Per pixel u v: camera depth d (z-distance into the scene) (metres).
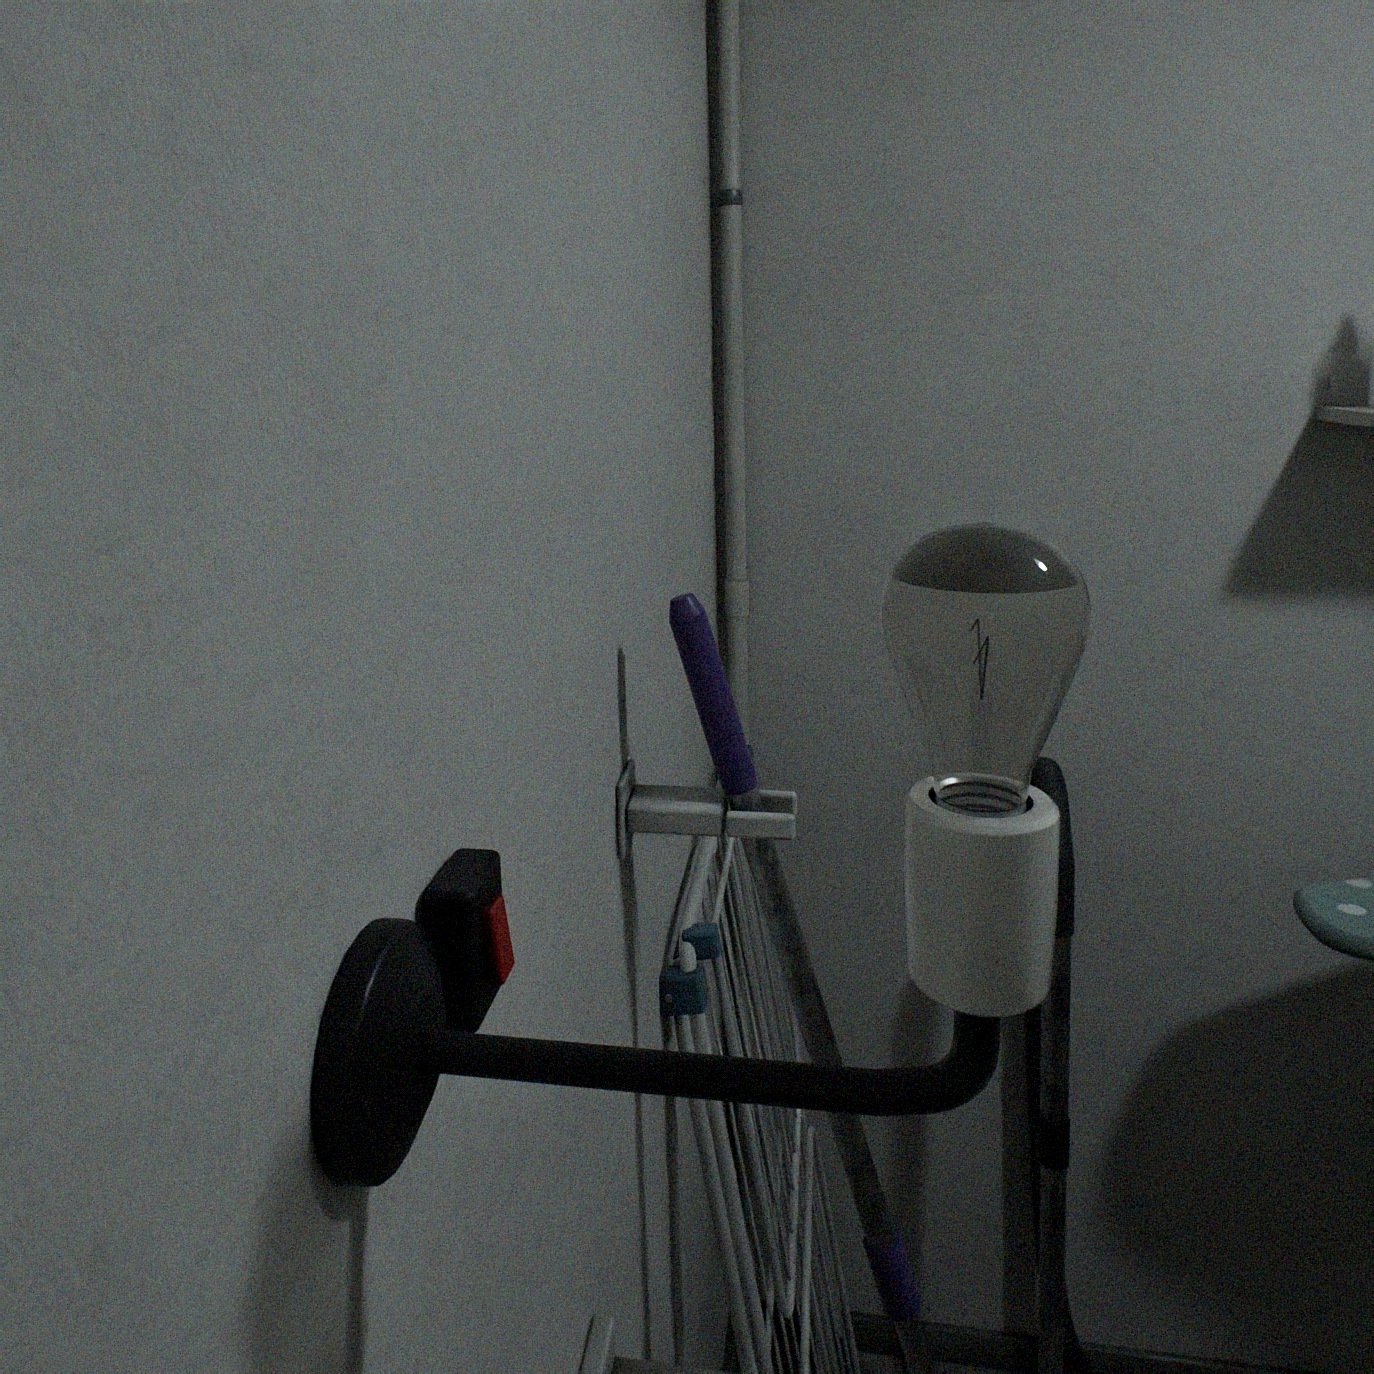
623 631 0.882
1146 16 1.416
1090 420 1.498
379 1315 0.401
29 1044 0.227
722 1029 1.677
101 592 0.249
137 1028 0.262
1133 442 1.491
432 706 0.457
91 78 0.247
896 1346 1.731
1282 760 1.513
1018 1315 1.701
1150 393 1.479
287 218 0.336
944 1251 1.709
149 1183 0.266
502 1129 0.552
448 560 0.477
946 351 1.520
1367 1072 1.551
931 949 0.329
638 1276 0.940
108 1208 0.251
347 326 0.378
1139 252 1.457
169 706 0.275
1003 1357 1.700
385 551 0.409
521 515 0.591
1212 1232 1.625
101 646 0.249
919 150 1.490
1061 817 1.419
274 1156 0.326
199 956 0.288
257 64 0.319
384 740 0.408
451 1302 0.477
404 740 0.427
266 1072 0.322
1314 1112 1.573
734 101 1.492
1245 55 1.401
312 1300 0.350
